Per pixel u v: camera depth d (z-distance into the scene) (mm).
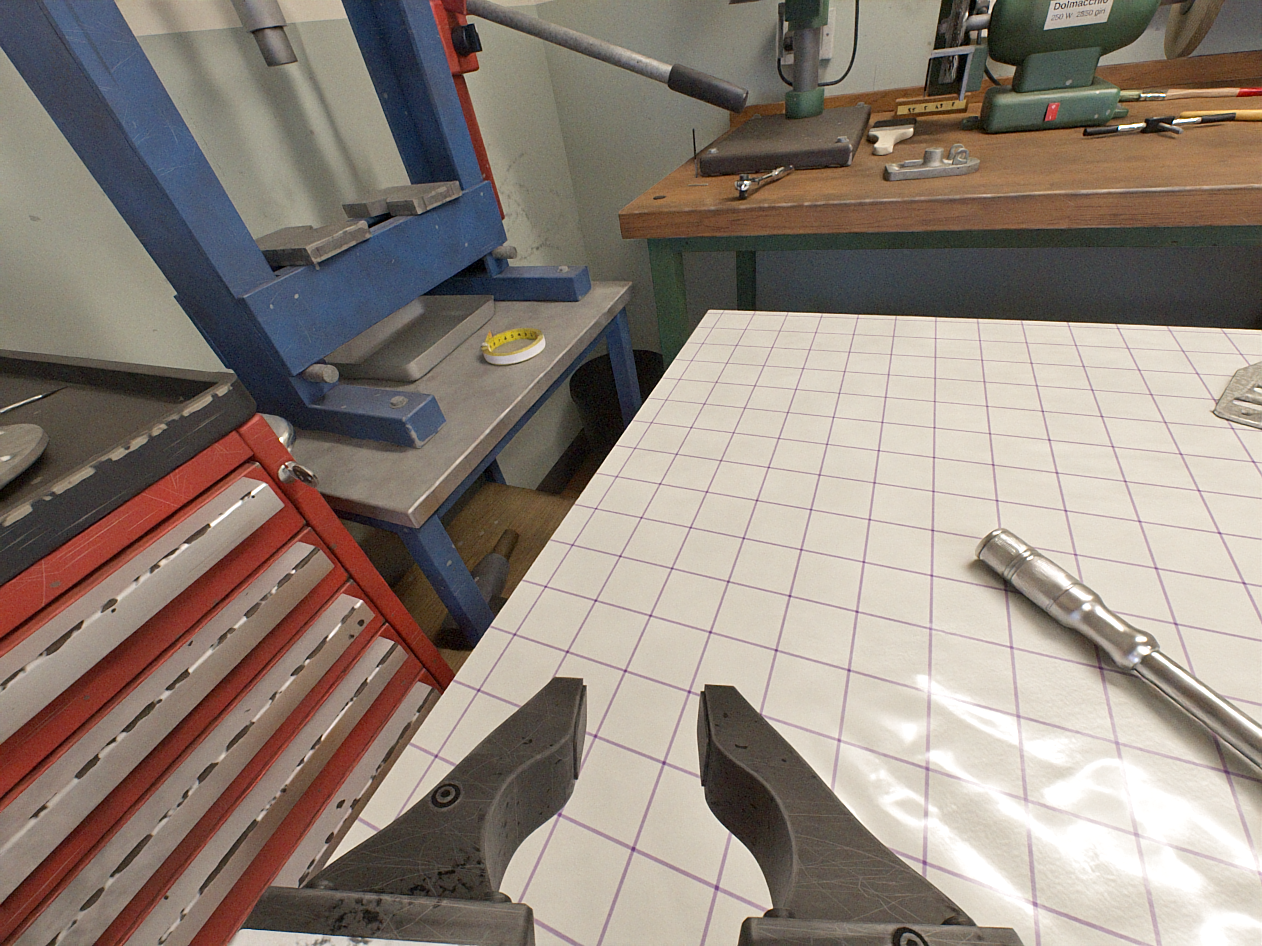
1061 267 1200
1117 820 238
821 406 517
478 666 351
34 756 290
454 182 711
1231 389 441
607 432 1439
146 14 622
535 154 1340
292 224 819
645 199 838
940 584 347
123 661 323
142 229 492
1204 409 434
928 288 1337
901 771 267
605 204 1514
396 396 576
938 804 254
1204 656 286
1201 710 252
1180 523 354
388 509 495
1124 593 322
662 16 1176
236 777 400
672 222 781
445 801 105
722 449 489
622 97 1315
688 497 446
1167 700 273
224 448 363
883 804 258
